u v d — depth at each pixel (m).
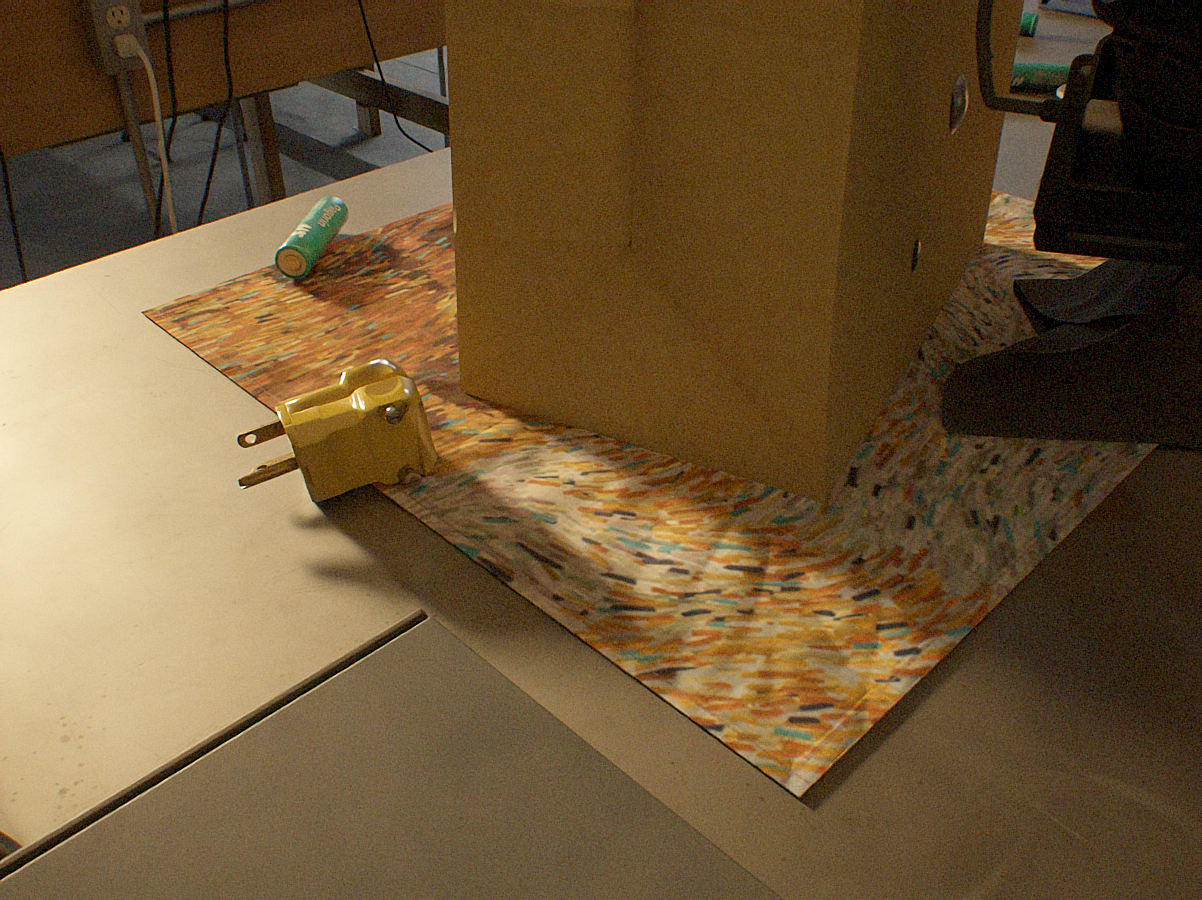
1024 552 0.376
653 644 0.340
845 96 0.319
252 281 0.543
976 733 0.313
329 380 0.467
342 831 0.141
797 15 0.310
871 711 0.318
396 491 0.404
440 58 3.042
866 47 0.316
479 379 0.452
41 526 0.388
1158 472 0.417
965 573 0.367
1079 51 0.903
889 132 0.361
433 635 0.171
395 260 0.563
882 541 0.381
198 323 0.508
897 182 0.388
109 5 1.501
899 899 0.270
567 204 0.390
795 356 0.370
